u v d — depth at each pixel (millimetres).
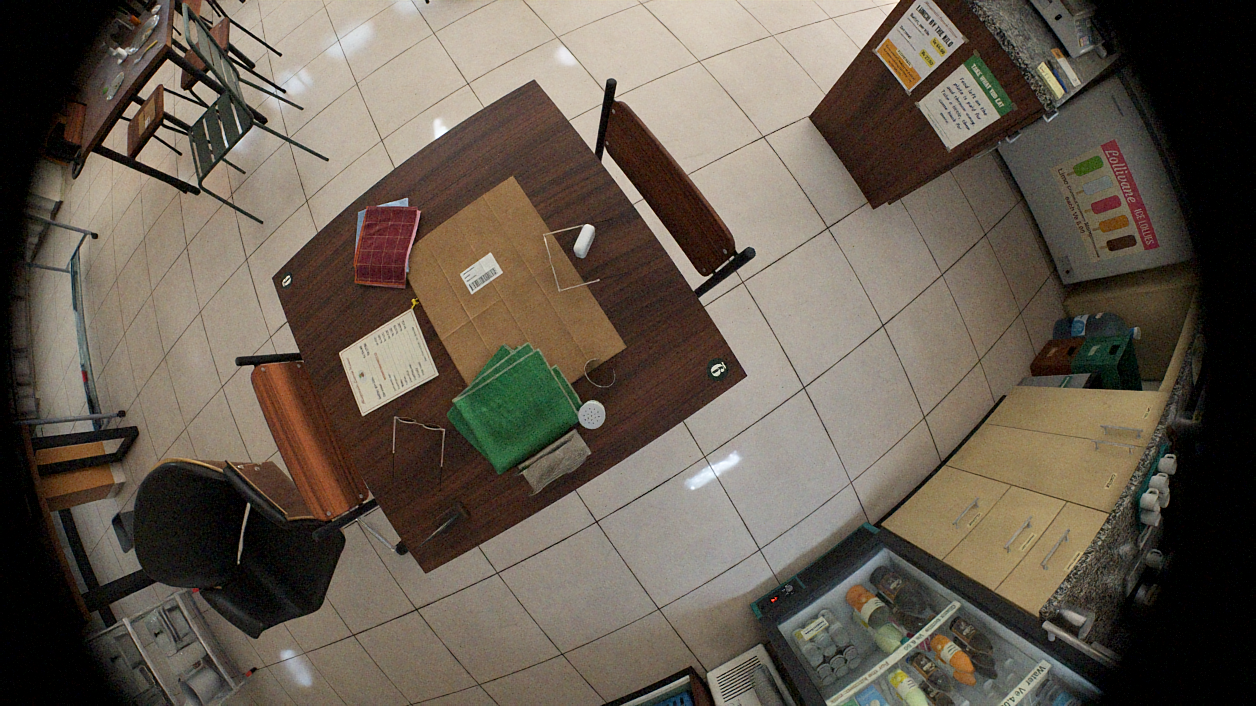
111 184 1514
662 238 1427
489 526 655
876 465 1383
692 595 1374
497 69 1467
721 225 596
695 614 1370
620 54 1462
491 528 654
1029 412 1087
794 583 1290
